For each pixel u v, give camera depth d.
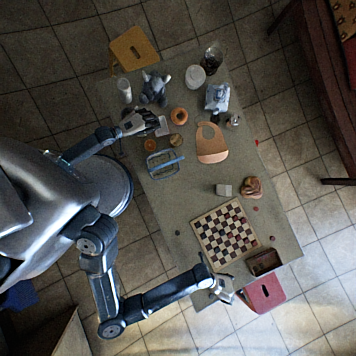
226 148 1.290
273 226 1.340
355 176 1.921
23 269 0.616
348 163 1.921
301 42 1.887
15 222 0.430
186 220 1.245
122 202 1.647
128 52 1.484
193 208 1.254
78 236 0.665
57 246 0.778
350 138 1.861
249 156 1.318
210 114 1.277
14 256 0.576
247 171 1.315
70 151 1.055
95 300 0.807
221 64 1.290
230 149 1.297
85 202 0.669
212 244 1.261
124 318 0.897
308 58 1.877
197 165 1.260
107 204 1.609
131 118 1.030
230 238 1.280
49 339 1.554
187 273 0.939
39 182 0.592
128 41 1.485
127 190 1.702
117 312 0.867
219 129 1.283
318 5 1.809
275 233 1.341
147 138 1.210
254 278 1.313
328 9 1.823
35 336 1.685
